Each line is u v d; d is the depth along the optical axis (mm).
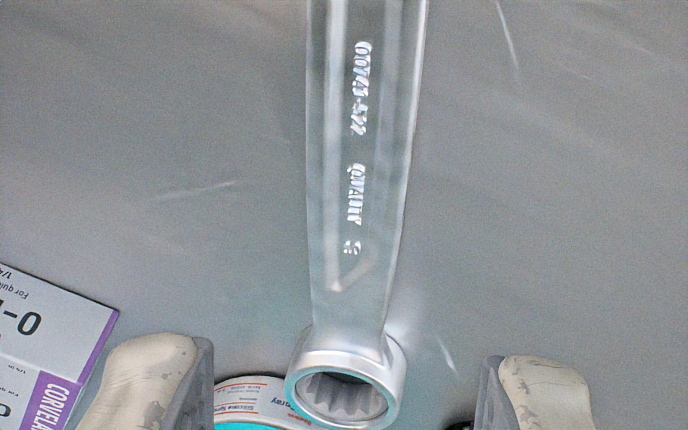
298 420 278
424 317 250
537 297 233
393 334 259
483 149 199
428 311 247
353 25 170
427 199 214
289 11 182
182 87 204
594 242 213
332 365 247
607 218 207
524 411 101
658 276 217
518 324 243
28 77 213
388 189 198
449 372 267
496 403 105
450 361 263
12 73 213
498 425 103
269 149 213
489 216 214
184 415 100
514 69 181
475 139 197
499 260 225
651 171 194
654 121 184
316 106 184
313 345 250
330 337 245
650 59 173
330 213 209
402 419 293
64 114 219
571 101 184
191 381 104
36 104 219
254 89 200
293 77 195
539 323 241
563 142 193
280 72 195
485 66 182
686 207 199
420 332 255
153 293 269
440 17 176
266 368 288
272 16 184
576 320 236
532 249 220
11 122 226
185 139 217
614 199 202
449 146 200
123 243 254
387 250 213
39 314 268
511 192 207
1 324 261
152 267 259
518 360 110
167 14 190
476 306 241
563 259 220
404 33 166
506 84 184
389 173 194
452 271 232
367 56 175
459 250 226
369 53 173
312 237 216
